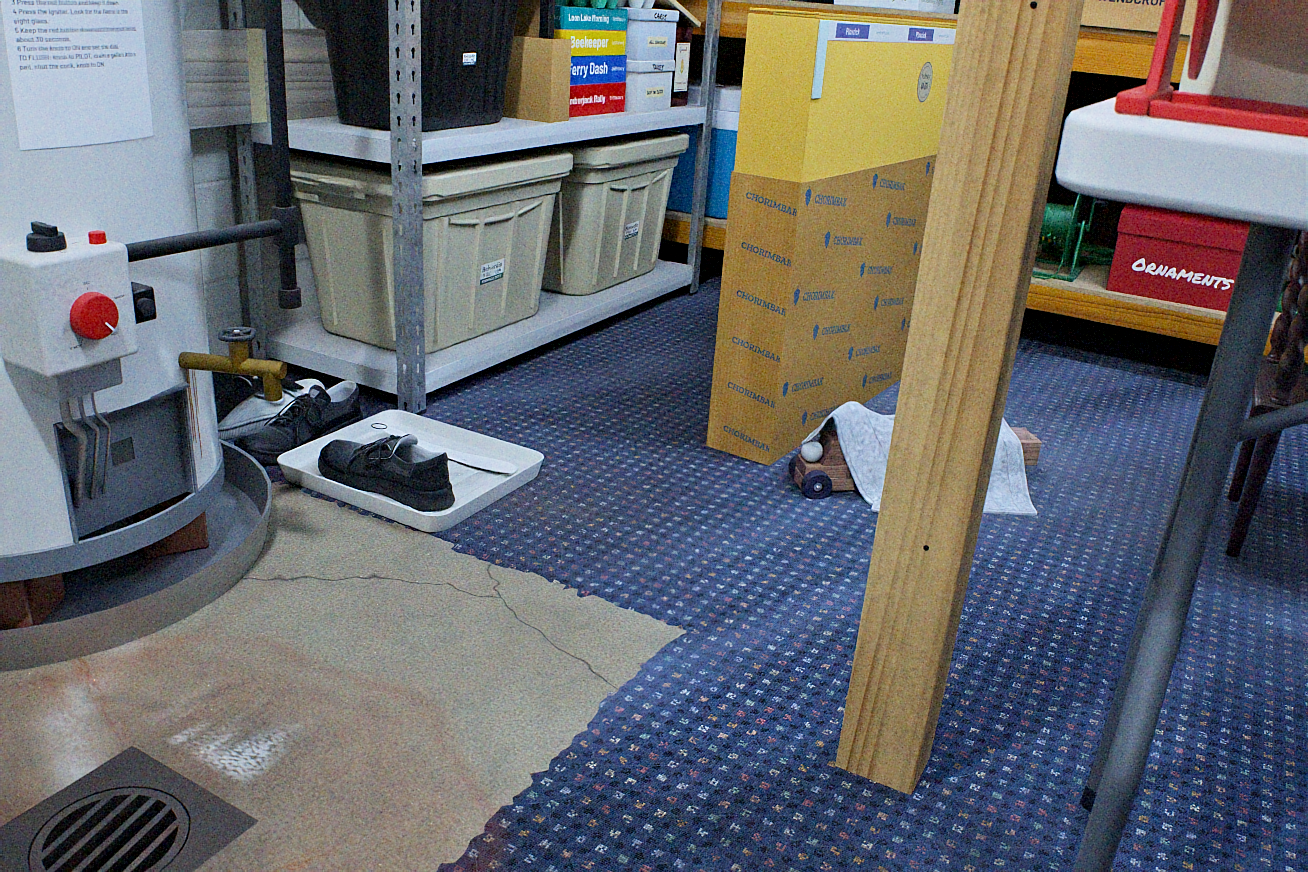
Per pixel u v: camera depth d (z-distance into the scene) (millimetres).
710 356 2477
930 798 1125
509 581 1494
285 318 2286
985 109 873
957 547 1011
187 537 1493
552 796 1094
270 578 1457
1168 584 733
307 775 1101
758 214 1778
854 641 1401
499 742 1173
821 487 1796
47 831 998
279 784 1086
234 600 1400
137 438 1320
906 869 1028
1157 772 1183
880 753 1131
